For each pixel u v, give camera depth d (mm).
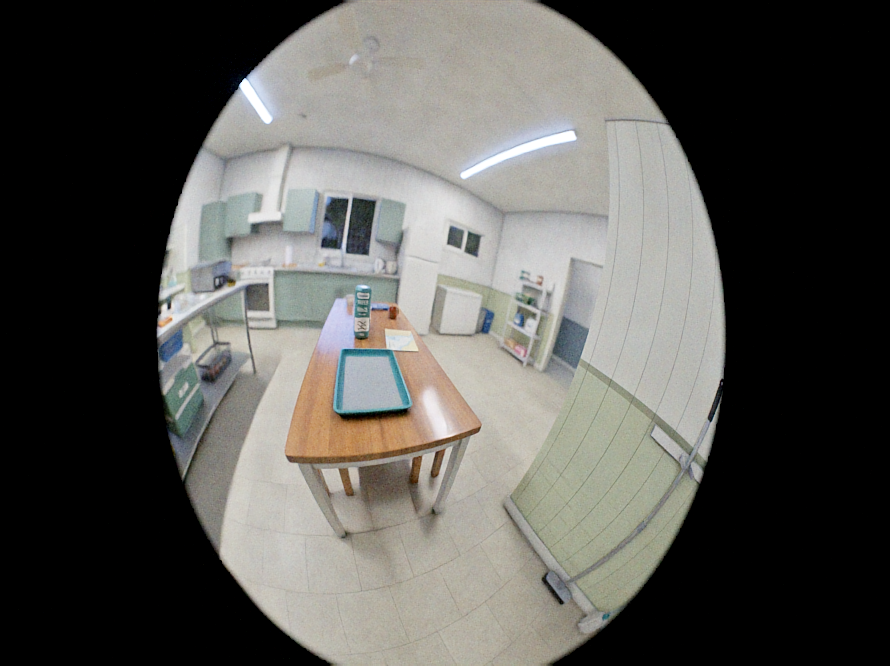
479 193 3505
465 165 2508
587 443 574
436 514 893
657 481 192
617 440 436
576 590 288
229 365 856
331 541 540
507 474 1237
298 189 1806
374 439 497
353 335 1075
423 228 3430
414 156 2487
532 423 1867
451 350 3242
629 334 437
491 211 3996
